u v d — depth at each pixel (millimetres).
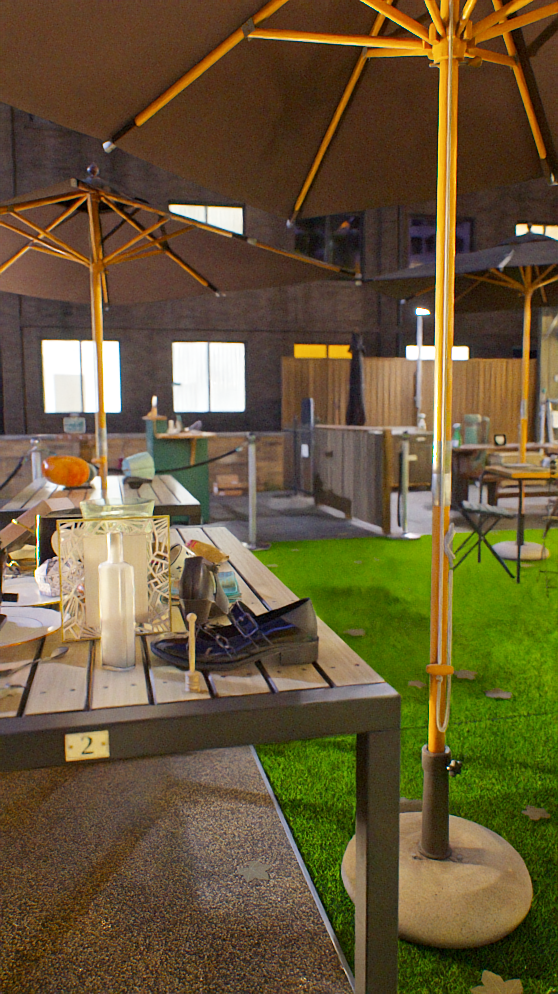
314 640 1133
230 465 10805
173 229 3961
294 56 1968
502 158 2352
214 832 1995
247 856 1886
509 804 2137
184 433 7680
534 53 1953
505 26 1568
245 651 1110
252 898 1721
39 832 2001
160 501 3335
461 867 1685
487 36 1562
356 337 10586
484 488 11186
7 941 1586
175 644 1116
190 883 1778
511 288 6280
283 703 974
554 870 1836
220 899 1719
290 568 5436
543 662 3367
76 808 2123
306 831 2016
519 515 4838
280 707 965
